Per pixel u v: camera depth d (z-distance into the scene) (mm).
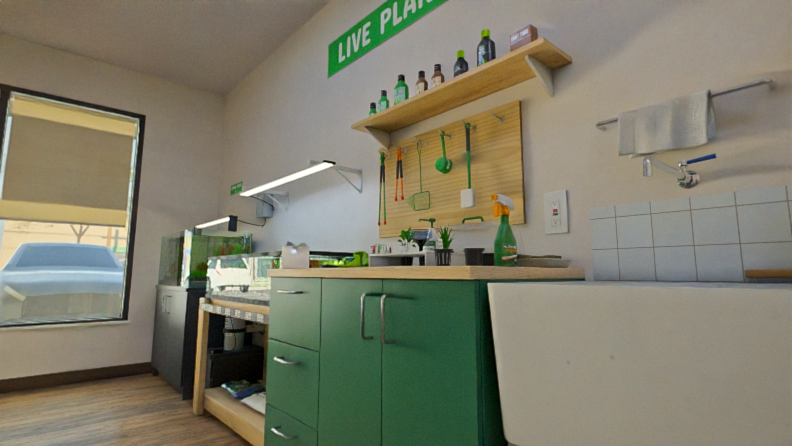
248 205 3613
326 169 2681
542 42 1348
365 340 1258
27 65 3333
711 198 1130
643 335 700
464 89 1689
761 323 588
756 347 591
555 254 1458
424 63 2066
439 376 1025
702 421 635
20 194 3257
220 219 3387
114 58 3626
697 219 1150
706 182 1147
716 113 1144
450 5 1965
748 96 1095
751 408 593
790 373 564
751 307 597
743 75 1107
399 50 2225
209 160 4203
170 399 2910
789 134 1028
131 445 2130
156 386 3244
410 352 1109
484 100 1759
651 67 1280
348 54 2597
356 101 2492
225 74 3910
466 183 1771
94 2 2877
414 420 1075
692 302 650
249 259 2956
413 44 2143
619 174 1321
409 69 2148
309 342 1500
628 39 1339
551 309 824
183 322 2969
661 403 677
